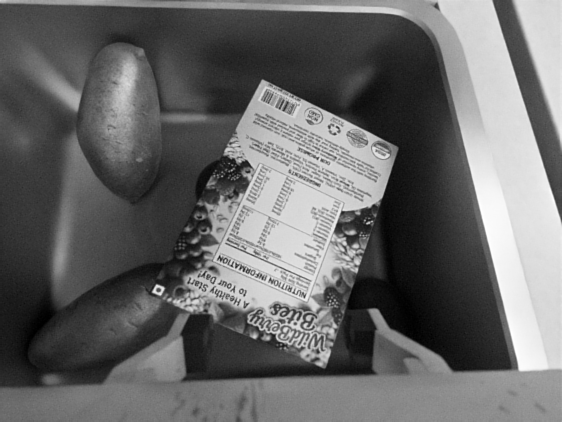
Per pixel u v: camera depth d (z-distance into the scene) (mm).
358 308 296
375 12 248
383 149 267
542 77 248
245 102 359
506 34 276
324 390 78
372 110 362
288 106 258
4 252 252
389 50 285
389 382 81
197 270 214
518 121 234
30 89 283
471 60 244
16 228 267
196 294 210
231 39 263
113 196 341
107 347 242
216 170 233
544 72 249
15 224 266
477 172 217
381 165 263
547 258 208
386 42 278
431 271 268
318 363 216
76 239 326
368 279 313
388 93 323
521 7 265
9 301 255
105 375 297
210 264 217
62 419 71
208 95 340
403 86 296
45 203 307
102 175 283
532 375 83
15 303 261
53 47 255
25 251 276
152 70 293
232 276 218
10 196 262
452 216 236
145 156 288
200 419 71
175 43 262
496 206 212
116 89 245
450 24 249
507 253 204
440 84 242
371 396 76
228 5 232
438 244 256
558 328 196
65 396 77
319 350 218
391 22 258
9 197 261
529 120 258
